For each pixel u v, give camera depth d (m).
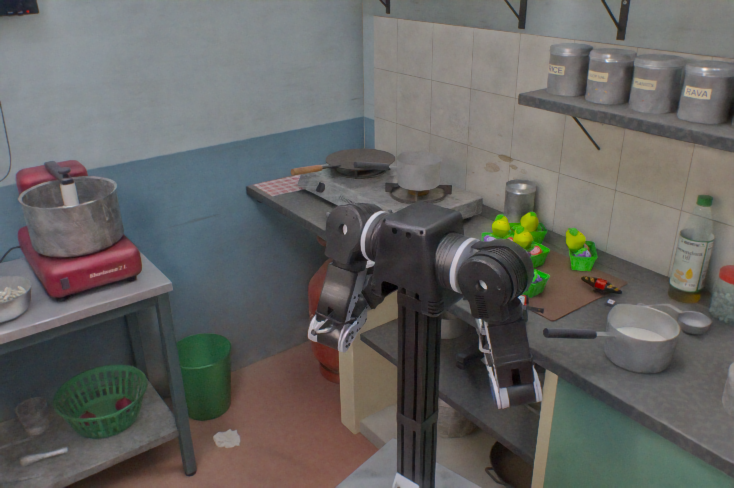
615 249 1.937
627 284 1.785
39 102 2.017
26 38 1.939
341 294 1.264
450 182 2.447
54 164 1.985
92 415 2.198
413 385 1.274
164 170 2.333
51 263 1.825
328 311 1.313
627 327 1.526
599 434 1.434
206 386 2.449
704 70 1.421
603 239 1.962
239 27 2.326
